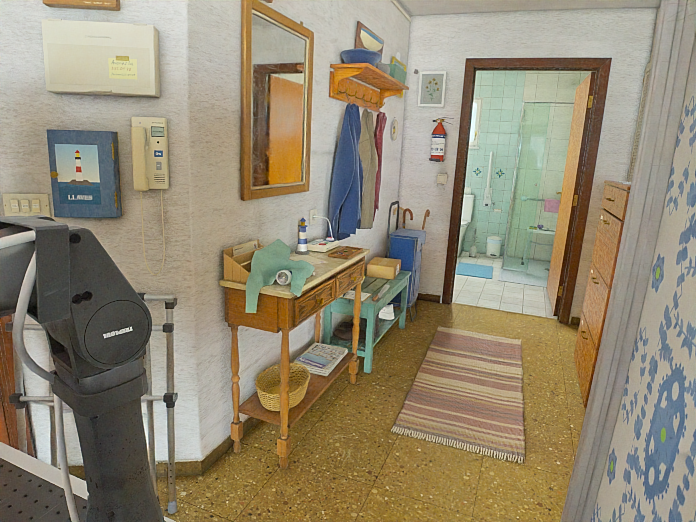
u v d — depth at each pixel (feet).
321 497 5.714
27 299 1.003
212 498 5.592
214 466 6.172
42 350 5.263
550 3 10.409
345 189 8.328
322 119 7.995
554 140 18.664
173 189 5.070
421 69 12.374
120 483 1.322
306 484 5.930
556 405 8.120
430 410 7.791
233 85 5.550
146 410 5.673
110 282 1.137
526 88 18.651
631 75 10.535
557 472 6.333
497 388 8.629
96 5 4.362
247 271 5.807
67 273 1.031
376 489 5.898
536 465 6.475
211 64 5.122
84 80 4.434
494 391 8.513
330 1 7.643
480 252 20.815
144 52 4.466
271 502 5.586
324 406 7.800
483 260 19.408
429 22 12.031
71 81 4.416
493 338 11.009
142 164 4.722
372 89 9.975
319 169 8.161
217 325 5.930
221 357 6.108
